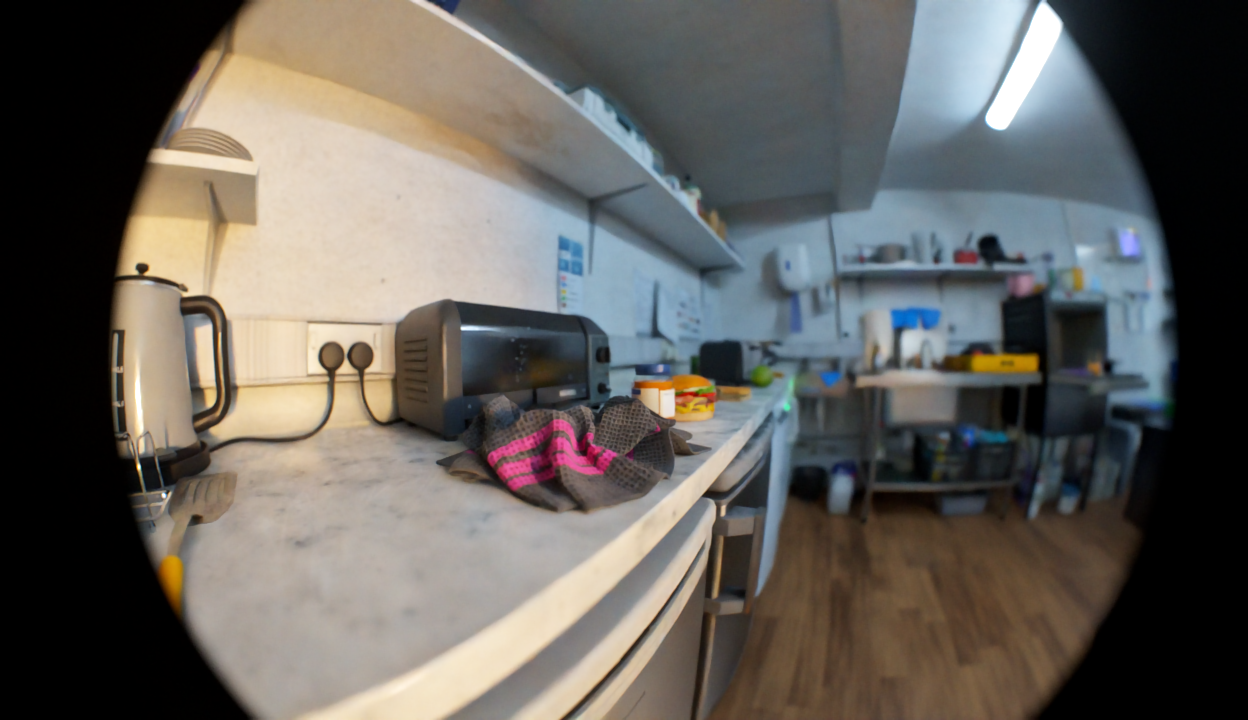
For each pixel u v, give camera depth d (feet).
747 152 5.626
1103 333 2.205
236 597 0.172
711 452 1.343
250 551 0.293
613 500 0.846
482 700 0.362
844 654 2.282
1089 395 2.392
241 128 0.635
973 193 4.951
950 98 2.700
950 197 5.315
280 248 1.083
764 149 5.452
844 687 1.835
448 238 2.159
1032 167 3.090
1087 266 3.135
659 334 5.307
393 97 1.468
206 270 0.669
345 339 1.402
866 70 2.496
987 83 2.012
